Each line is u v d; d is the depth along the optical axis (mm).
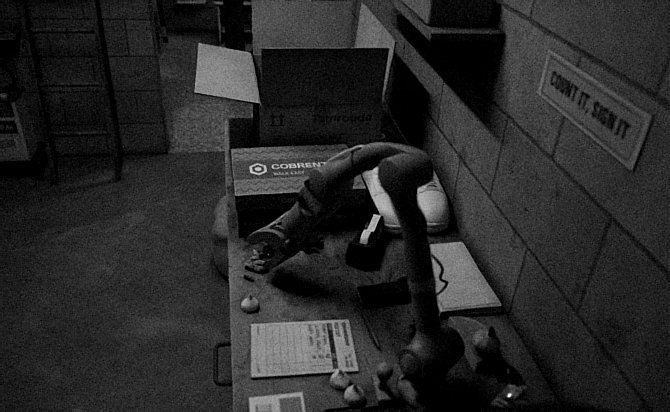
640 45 869
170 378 2216
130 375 2218
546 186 1152
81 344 2336
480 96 1432
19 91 3232
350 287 1394
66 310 2493
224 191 3378
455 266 1448
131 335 2392
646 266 882
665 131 828
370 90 1687
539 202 1182
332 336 1246
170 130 4015
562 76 1070
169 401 2128
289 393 1118
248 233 1539
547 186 1148
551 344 1166
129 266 2762
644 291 889
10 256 2778
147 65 3416
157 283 2671
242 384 1134
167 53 5364
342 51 1588
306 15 2024
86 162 3579
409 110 2004
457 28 1294
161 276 2714
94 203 3201
